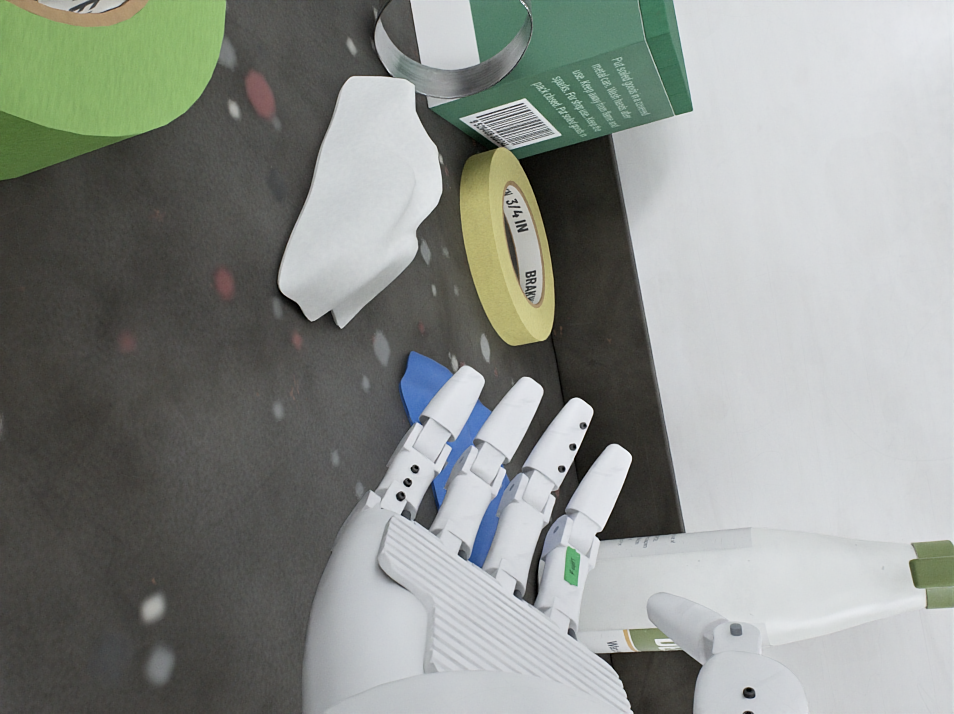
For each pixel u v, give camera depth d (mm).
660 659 560
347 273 261
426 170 288
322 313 265
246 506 221
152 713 178
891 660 529
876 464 526
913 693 526
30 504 158
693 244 559
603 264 558
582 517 258
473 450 251
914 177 509
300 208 276
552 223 570
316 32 311
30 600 155
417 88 381
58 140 142
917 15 503
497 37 401
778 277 541
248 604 214
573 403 273
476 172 444
